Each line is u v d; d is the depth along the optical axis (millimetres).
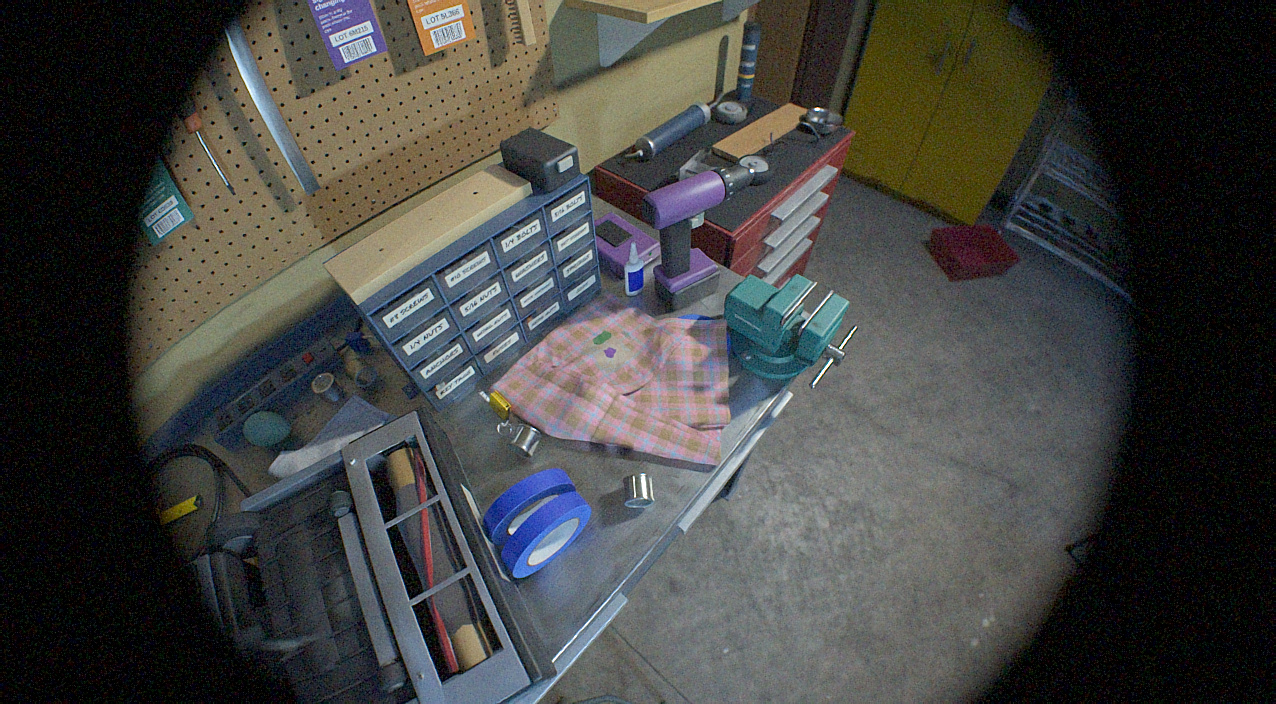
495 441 690
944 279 2104
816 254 2229
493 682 387
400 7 628
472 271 621
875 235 2317
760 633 1226
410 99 727
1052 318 1932
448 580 446
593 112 1098
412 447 569
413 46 680
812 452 1576
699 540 1402
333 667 399
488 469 662
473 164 924
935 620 1207
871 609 1246
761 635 1223
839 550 1362
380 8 608
